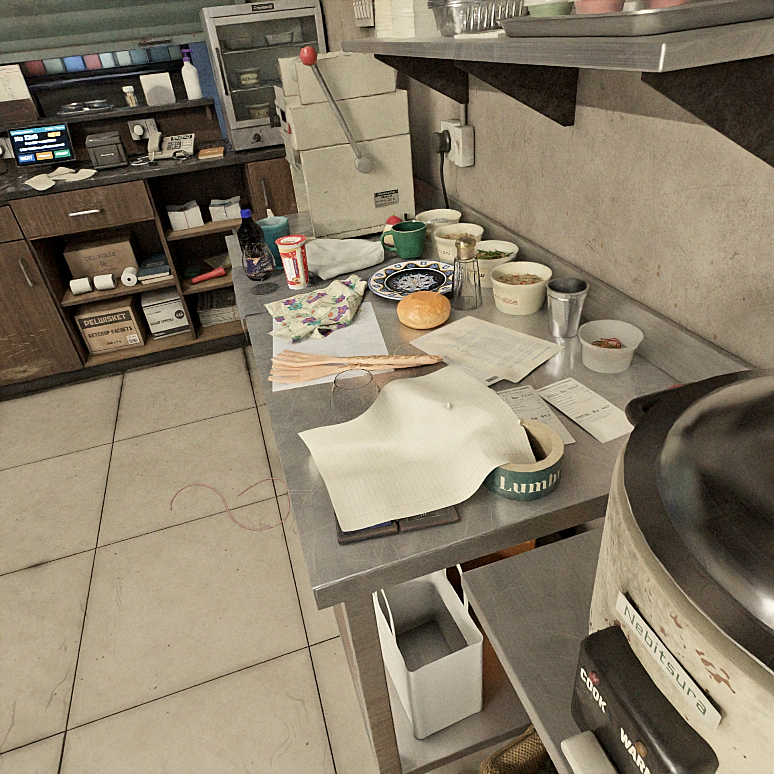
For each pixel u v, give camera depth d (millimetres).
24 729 1383
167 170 2410
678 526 335
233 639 1529
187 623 1585
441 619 1139
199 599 1648
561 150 1024
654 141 810
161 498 2029
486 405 756
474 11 839
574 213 1032
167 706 1394
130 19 2668
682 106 541
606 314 990
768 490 316
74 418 2528
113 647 1545
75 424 2487
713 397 410
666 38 451
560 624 525
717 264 756
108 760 1304
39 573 1792
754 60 539
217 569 1734
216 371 2759
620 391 854
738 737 291
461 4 823
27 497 2106
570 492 690
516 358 959
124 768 1286
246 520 1896
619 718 345
